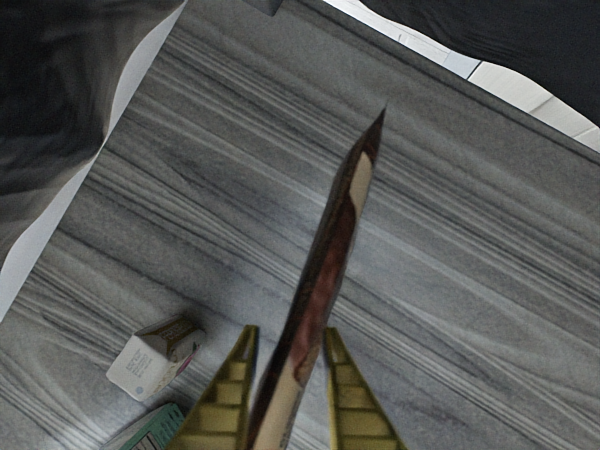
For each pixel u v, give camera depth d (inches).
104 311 18.04
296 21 17.82
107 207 18.12
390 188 17.45
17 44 12.94
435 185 17.35
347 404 6.18
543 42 14.74
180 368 15.85
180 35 18.09
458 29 15.85
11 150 14.20
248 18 17.93
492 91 30.15
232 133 17.88
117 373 13.83
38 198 17.35
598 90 15.26
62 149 16.18
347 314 17.45
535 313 17.03
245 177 17.81
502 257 17.14
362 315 17.42
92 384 18.01
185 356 15.15
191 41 18.06
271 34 17.86
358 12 29.67
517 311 17.07
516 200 17.16
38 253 45.48
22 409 18.16
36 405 18.13
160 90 18.09
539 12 13.31
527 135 17.18
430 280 17.29
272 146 17.77
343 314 17.46
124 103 45.74
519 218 17.14
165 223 17.96
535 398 16.96
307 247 17.60
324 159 17.63
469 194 17.27
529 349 17.01
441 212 17.32
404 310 17.33
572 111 27.96
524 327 17.04
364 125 17.57
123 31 16.91
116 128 18.17
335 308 17.49
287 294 17.61
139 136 18.10
